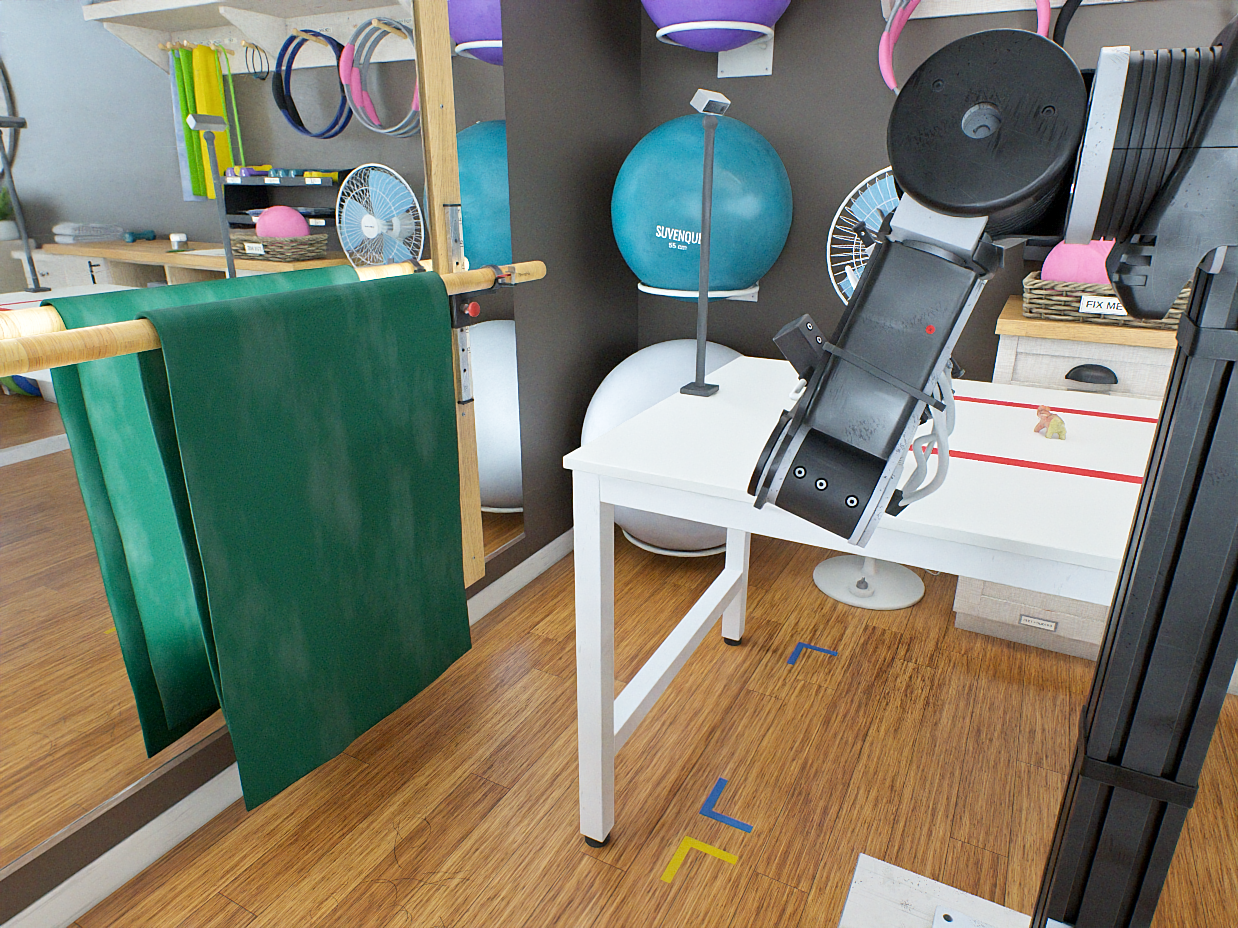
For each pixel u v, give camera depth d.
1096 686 0.534
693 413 1.391
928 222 0.443
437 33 1.651
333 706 1.496
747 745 1.689
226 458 1.216
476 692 1.857
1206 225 0.384
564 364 2.358
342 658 1.497
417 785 1.571
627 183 2.064
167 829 1.407
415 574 1.647
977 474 1.111
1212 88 0.370
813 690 1.873
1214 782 1.594
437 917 1.291
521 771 1.610
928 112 0.434
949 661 1.989
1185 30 1.831
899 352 0.456
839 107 2.229
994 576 0.944
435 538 1.692
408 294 1.506
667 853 1.417
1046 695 1.860
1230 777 1.607
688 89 2.413
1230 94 0.365
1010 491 1.051
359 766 1.621
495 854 1.412
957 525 0.946
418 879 1.361
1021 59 0.414
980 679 1.918
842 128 2.242
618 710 1.449
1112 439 1.266
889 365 0.458
